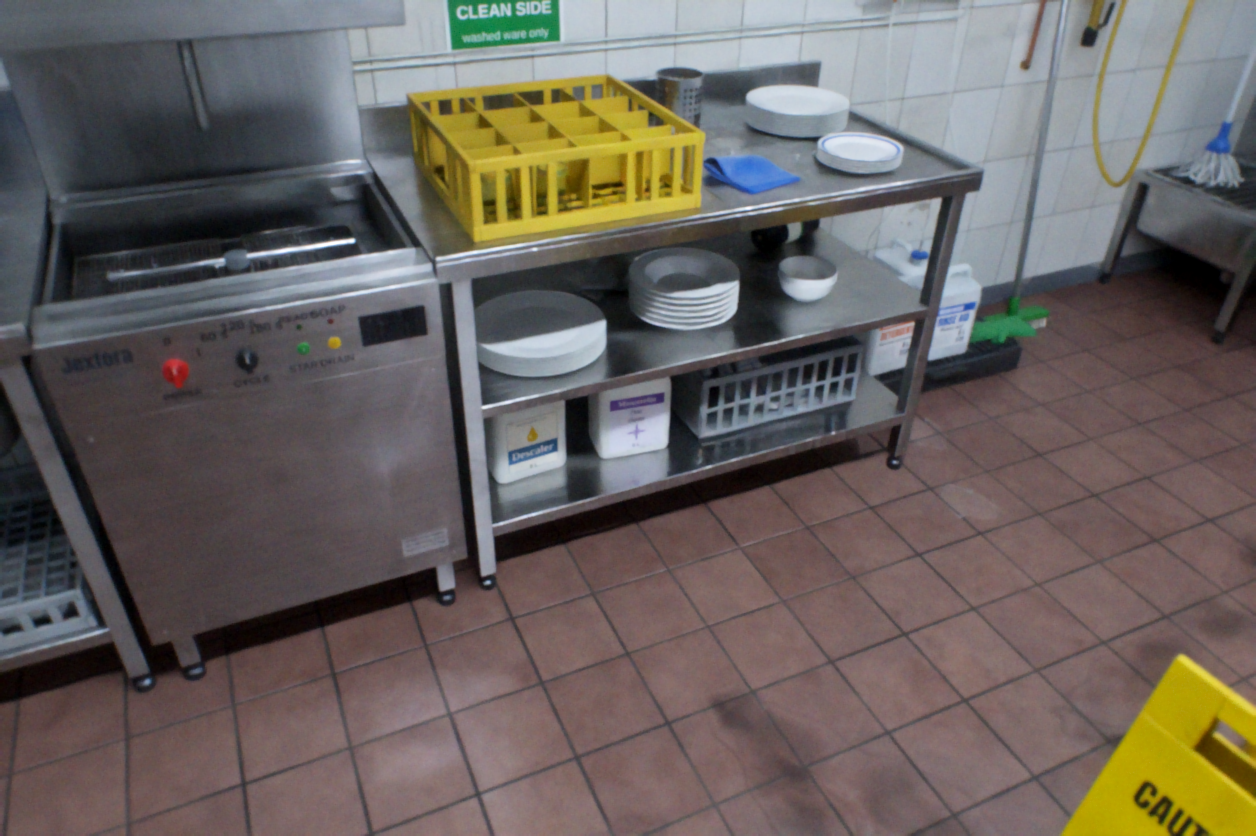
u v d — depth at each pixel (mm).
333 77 2062
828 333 2281
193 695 1985
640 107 2496
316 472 1833
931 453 2760
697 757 1884
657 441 2384
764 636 2155
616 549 2388
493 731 1925
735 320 2307
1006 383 3093
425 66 2229
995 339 3113
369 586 2262
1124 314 3517
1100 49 3108
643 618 2193
